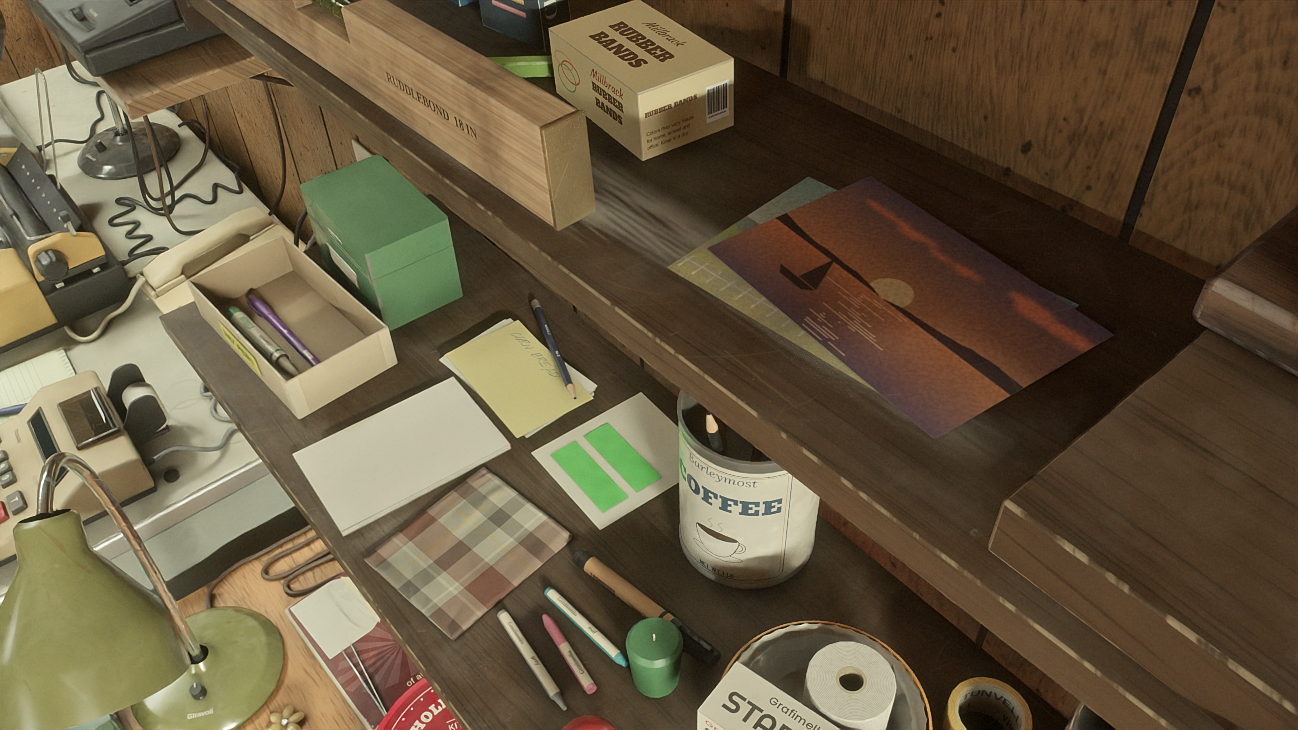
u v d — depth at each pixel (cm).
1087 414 40.7
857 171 53.9
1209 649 21.6
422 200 97.1
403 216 95.4
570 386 88.9
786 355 44.1
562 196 50.5
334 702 114.3
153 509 122.9
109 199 169.3
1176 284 46.1
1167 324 44.2
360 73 61.3
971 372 42.6
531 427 87.4
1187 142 45.6
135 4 97.1
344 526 80.8
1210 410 26.4
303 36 65.6
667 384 95.4
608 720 69.5
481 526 81.0
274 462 86.6
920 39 54.4
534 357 93.5
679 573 77.7
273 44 68.7
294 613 120.0
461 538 80.2
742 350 44.5
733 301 46.8
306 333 97.7
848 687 64.4
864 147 55.6
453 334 97.4
